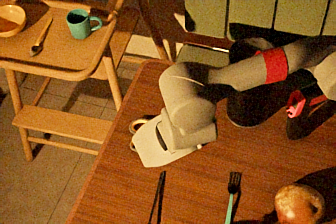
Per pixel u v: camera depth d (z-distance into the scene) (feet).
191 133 2.307
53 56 4.382
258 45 3.528
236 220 3.390
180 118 2.135
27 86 7.326
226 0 5.116
